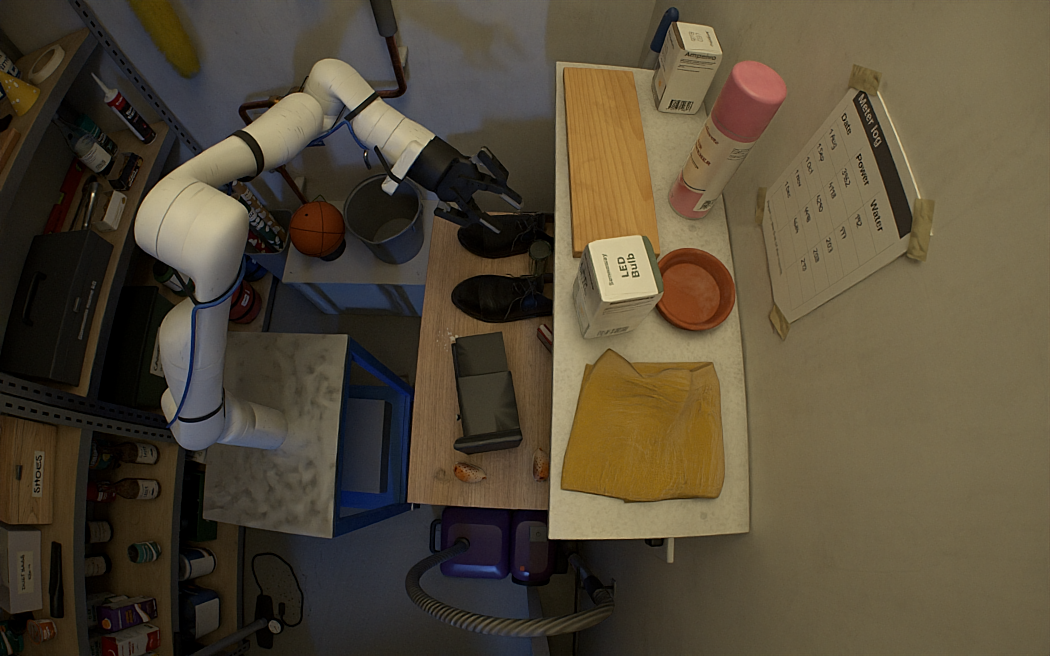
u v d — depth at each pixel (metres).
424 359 0.976
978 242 0.192
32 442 0.749
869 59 0.268
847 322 0.324
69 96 0.926
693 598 0.582
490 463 0.919
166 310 1.266
